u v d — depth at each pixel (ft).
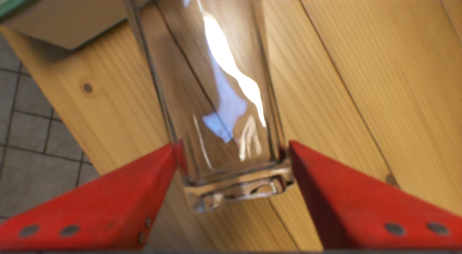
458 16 1.036
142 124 0.977
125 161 0.985
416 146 1.073
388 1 1.009
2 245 0.214
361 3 1.001
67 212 0.256
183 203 1.017
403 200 0.266
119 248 0.239
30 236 0.224
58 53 0.931
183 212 1.021
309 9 0.987
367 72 1.028
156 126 0.982
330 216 0.267
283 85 1.006
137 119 0.974
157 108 0.976
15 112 3.596
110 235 0.229
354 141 1.050
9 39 0.914
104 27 0.873
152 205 0.333
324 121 1.032
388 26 1.018
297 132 1.028
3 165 3.649
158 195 0.359
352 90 1.030
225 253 0.175
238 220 1.041
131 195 0.288
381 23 1.014
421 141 1.073
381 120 1.051
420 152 1.077
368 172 1.067
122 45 0.946
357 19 1.005
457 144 1.087
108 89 0.956
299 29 0.991
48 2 0.607
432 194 1.099
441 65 1.050
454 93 1.065
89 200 0.278
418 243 0.207
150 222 0.324
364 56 1.021
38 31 0.689
